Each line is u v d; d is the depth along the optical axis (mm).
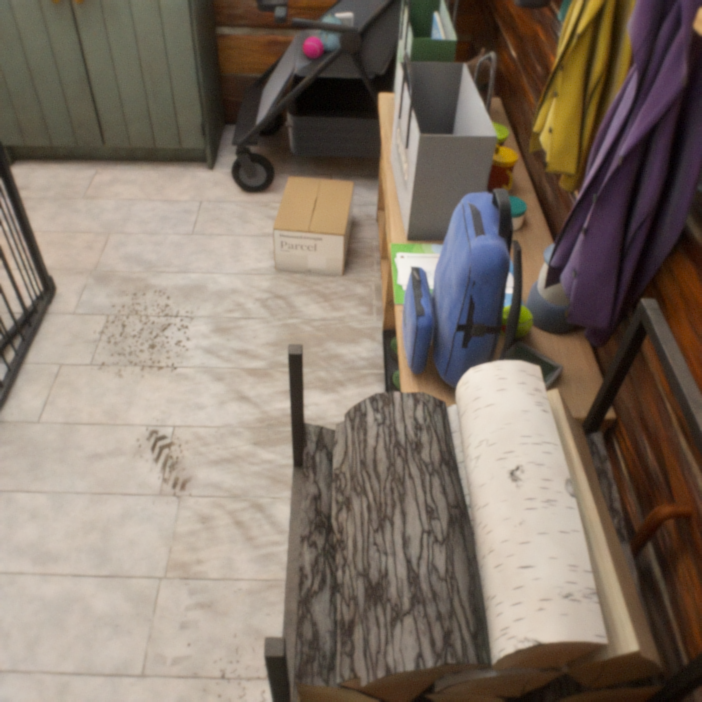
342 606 813
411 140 1388
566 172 1195
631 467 1103
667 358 782
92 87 2251
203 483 1555
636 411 1090
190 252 2159
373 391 1774
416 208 1422
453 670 714
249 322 1940
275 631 1320
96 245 2167
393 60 2591
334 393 1764
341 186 2171
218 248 2179
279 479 1571
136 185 2424
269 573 1406
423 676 719
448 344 1105
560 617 670
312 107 2592
